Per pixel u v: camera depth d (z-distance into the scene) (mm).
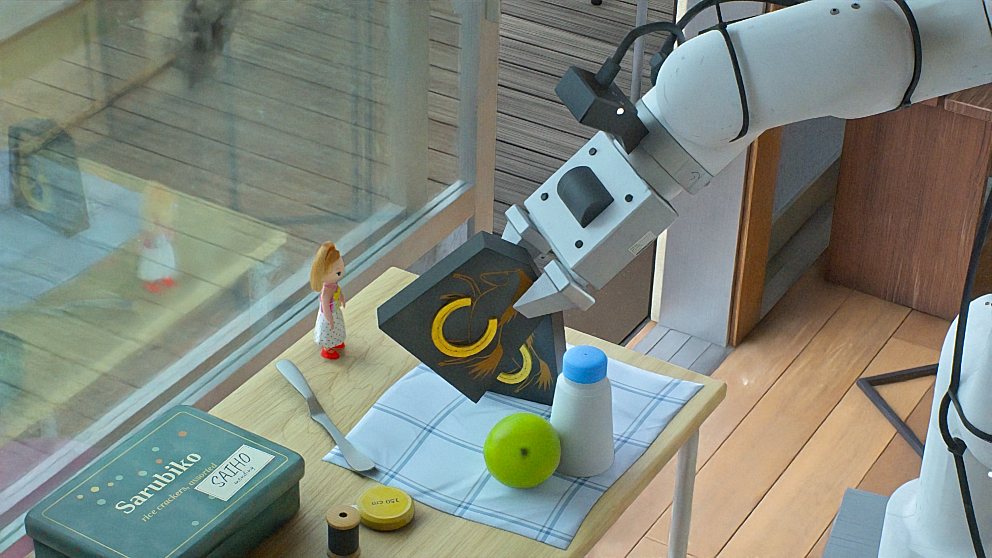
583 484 1728
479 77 2186
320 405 1805
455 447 1768
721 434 2980
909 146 3158
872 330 3235
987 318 1489
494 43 2193
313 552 1640
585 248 1415
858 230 3278
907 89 1364
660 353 3151
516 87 3935
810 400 3061
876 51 1322
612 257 1425
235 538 1605
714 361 3137
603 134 1450
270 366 1867
